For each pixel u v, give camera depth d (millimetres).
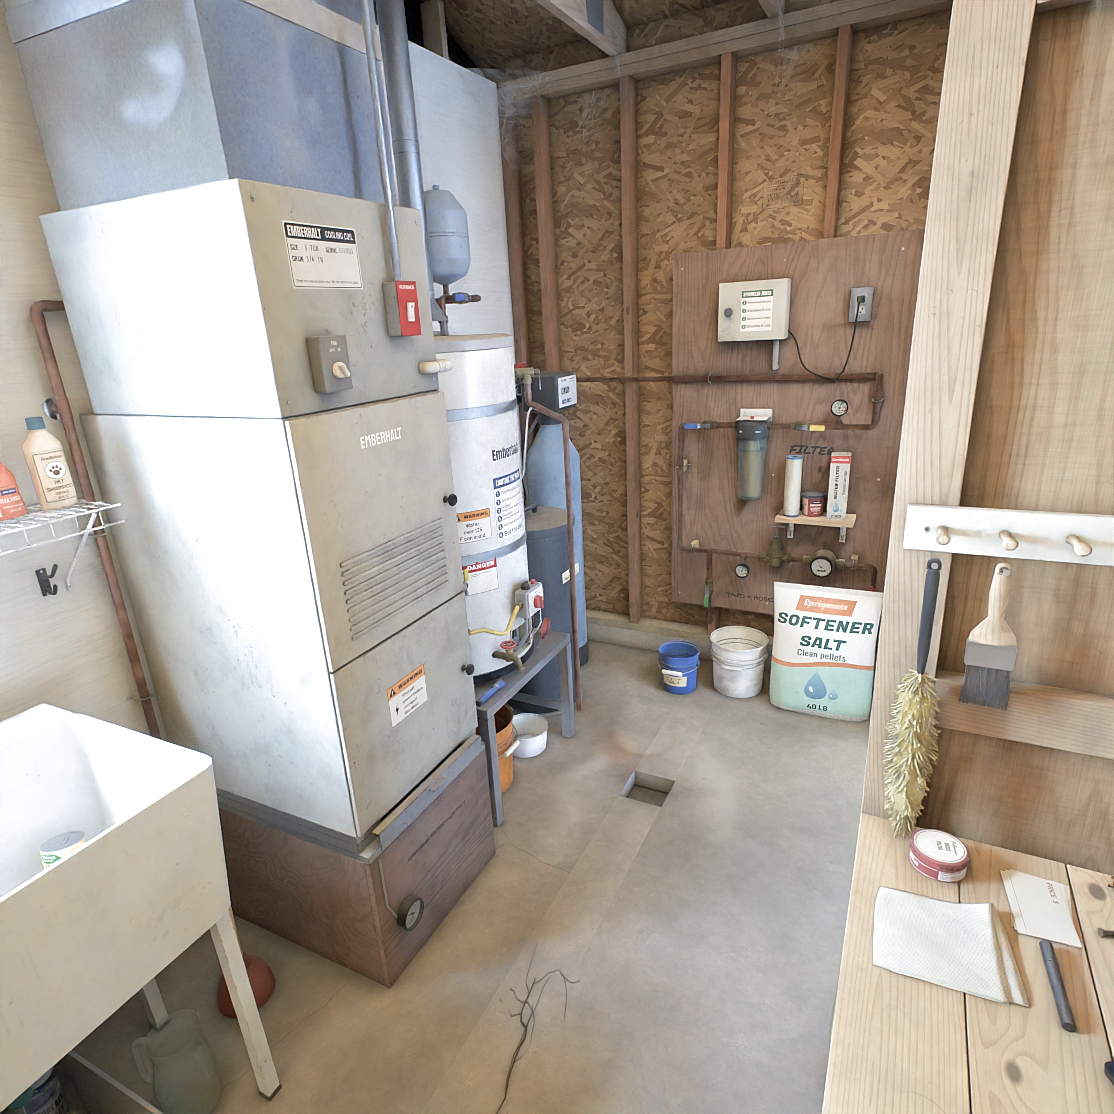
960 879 1118
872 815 1294
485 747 2307
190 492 1579
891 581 1149
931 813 1284
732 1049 1651
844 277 2665
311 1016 1788
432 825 1943
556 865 2223
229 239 1296
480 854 2199
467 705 2072
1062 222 947
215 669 1754
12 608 1599
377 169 1611
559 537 2848
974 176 941
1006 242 979
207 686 1794
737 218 2865
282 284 1349
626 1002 1774
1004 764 1199
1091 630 1079
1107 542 986
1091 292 956
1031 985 949
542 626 2777
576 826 2386
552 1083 1600
